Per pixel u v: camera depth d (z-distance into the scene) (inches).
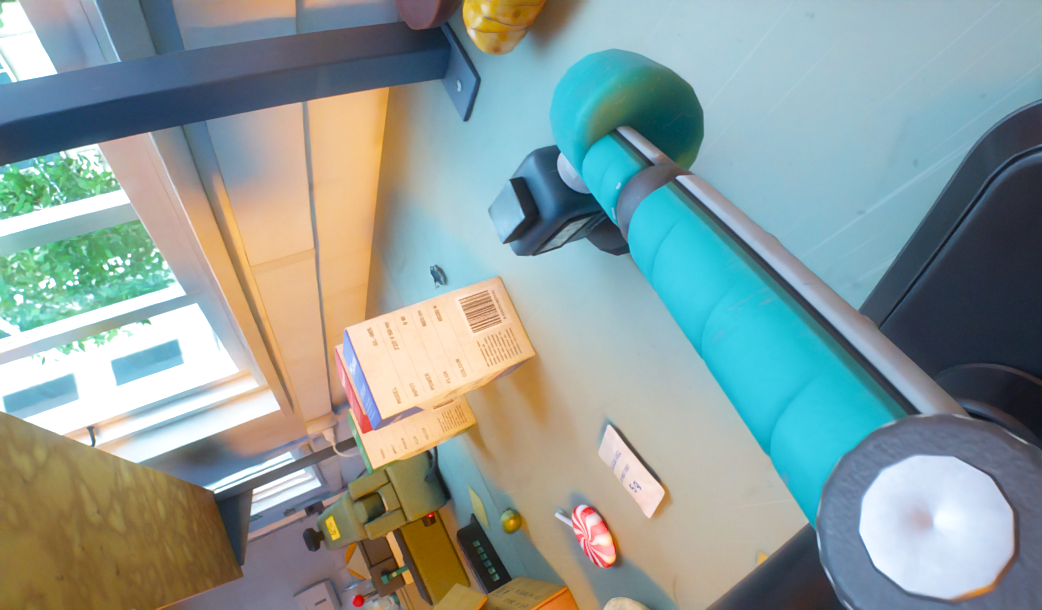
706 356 1.97
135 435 46.79
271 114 16.88
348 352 14.33
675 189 2.45
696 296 2.02
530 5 8.93
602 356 12.03
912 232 5.51
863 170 5.78
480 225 15.52
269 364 37.34
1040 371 4.21
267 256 24.48
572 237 9.49
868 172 5.74
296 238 24.32
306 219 23.34
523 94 11.38
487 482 23.80
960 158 4.86
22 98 9.29
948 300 4.77
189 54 10.82
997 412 3.97
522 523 21.29
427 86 15.65
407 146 18.82
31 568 19.07
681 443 10.47
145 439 46.93
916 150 5.21
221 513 58.14
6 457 20.31
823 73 5.80
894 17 4.94
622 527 13.81
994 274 4.35
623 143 3.07
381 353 13.57
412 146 18.37
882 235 5.82
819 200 6.39
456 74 13.44
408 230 21.89
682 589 12.13
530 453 17.92
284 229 23.20
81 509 25.52
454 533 35.30
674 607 12.73
